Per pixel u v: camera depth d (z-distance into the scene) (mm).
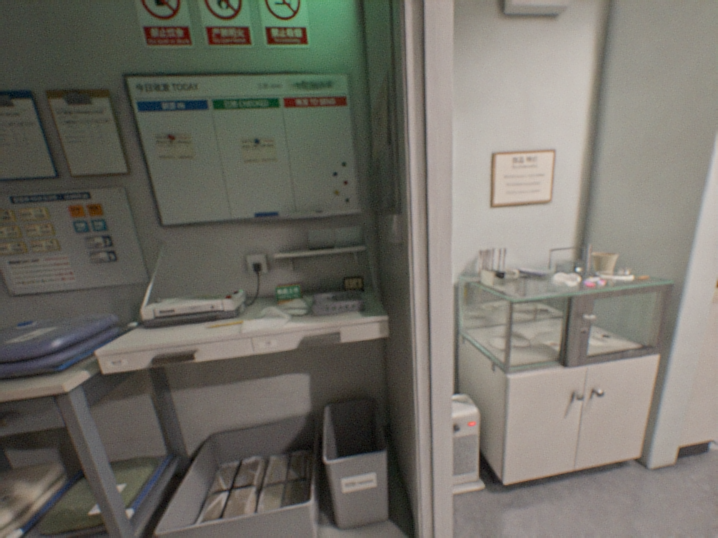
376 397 1406
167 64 979
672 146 982
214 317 930
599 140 1240
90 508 962
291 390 1331
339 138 1099
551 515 1032
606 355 1015
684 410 1120
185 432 1305
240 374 1277
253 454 1335
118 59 957
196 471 1137
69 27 921
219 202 1091
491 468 1176
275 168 1091
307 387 1340
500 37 1108
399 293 908
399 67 623
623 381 1053
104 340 949
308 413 1372
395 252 906
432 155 643
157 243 1105
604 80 1192
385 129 830
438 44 603
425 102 622
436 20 592
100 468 830
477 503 1095
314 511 992
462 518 1045
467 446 1108
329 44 1033
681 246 986
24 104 940
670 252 1020
